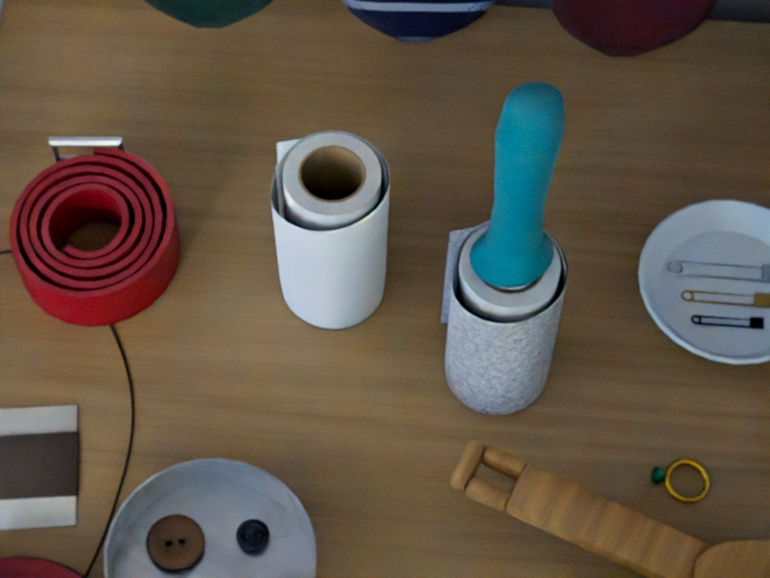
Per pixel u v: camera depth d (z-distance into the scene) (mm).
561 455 894
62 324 923
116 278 899
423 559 868
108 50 1003
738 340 919
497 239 797
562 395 910
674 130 985
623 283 940
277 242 876
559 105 722
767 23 1070
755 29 1017
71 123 980
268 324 925
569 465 892
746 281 935
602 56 1007
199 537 863
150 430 897
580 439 899
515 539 874
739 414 906
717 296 931
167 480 868
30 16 1012
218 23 994
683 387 913
